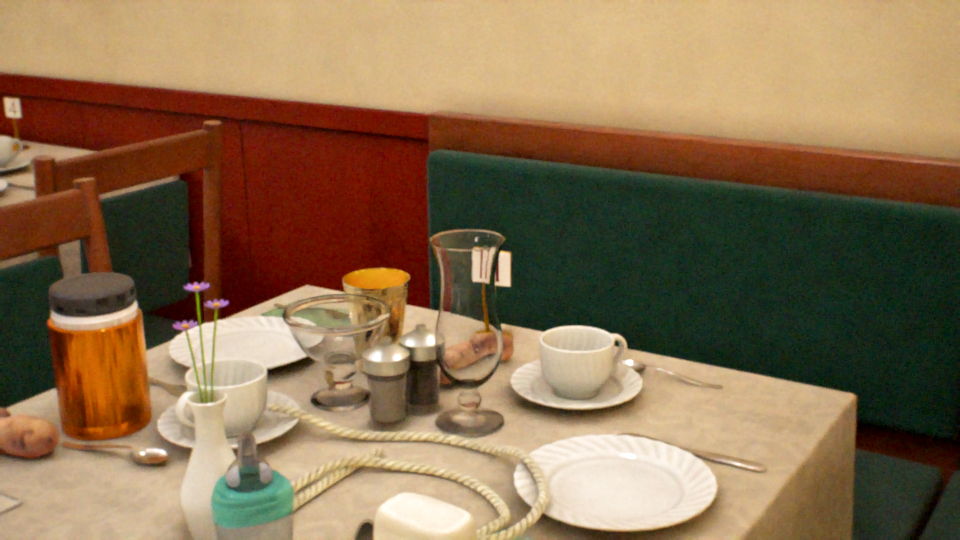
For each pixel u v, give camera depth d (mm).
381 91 2278
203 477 1007
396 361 1217
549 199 2019
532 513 1015
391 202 2336
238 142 2517
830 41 1798
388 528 778
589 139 2004
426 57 2202
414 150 2273
